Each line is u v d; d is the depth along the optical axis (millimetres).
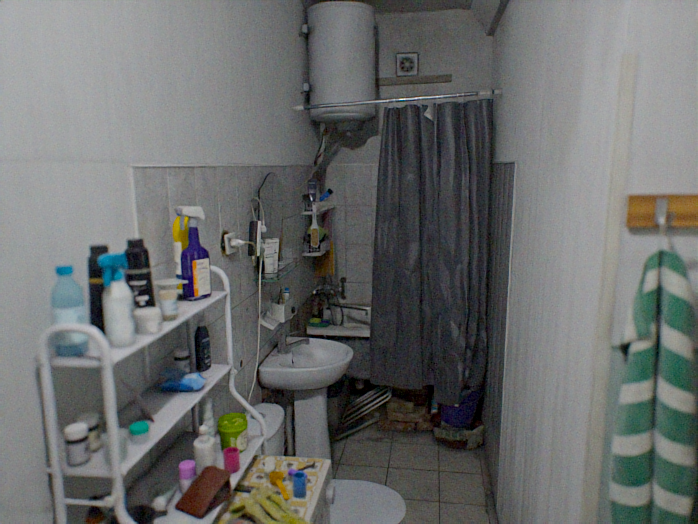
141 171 1609
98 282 1276
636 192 1166
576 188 1467
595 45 1338
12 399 1146
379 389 4004
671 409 1119
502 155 3091
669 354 1121
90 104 1386
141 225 1612
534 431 1936
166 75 1772
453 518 2827
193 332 1971
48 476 1257
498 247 3067
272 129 2925
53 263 1259
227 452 1657
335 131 4108
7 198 1124
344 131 3710
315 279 3908
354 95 3459
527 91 2311
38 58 1207
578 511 1363
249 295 2564
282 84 3105
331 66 3423
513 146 2669
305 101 3658
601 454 1274
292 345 2866
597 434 1267
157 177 1702
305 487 1596
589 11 1403
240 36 2433
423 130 3270
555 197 1715
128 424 1418
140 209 1606
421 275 3453
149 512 1386
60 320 1161
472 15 3831
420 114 3263
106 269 1192
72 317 1166
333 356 3052
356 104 3298
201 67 2034
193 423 1892
